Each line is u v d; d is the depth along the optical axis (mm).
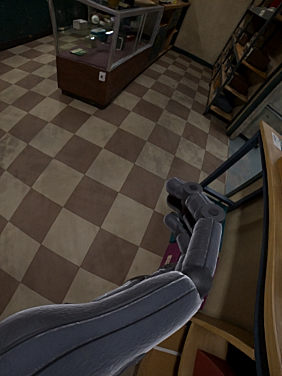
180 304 58
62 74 1385
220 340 462
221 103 1947
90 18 2826
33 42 2096
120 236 1150
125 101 1791
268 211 443
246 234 942
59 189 1186
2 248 894
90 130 1491
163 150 1590
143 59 1826
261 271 360
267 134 588
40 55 1949
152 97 1949
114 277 1017
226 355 445
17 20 1803
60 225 1079
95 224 1145
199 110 2089
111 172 1353
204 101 2254
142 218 1246
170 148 1625
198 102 2186
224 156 1796
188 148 1690
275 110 1573
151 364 554
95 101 1551
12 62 1746
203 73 2846
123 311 55
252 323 575
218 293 884
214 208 104
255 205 981
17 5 1738
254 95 1527
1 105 1387
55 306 54
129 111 1726
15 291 808
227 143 1928
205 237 87
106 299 63
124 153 1465
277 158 527
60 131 1410
